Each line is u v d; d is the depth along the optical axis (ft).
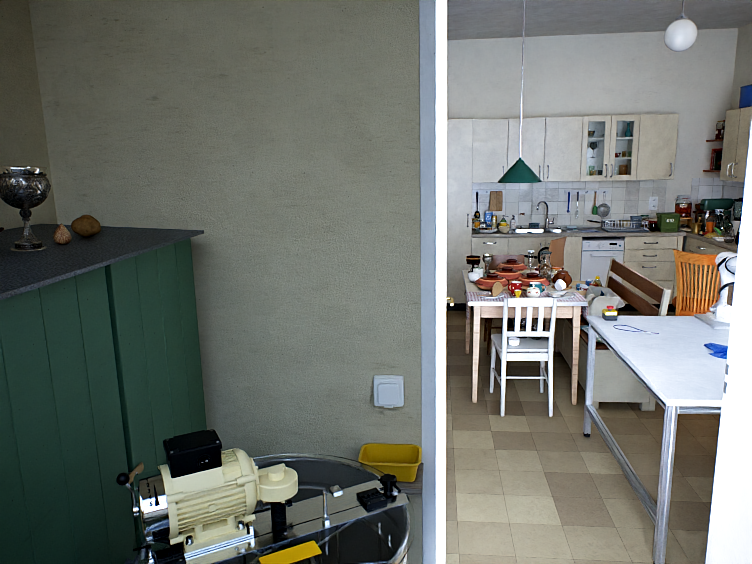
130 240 4.405
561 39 21.918
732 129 19.402
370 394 5.489
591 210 23.038
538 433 12.556
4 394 2.877
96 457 3.651
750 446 6.007
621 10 18.246
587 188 22.884
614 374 13.440
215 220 5.299
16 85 4.927
